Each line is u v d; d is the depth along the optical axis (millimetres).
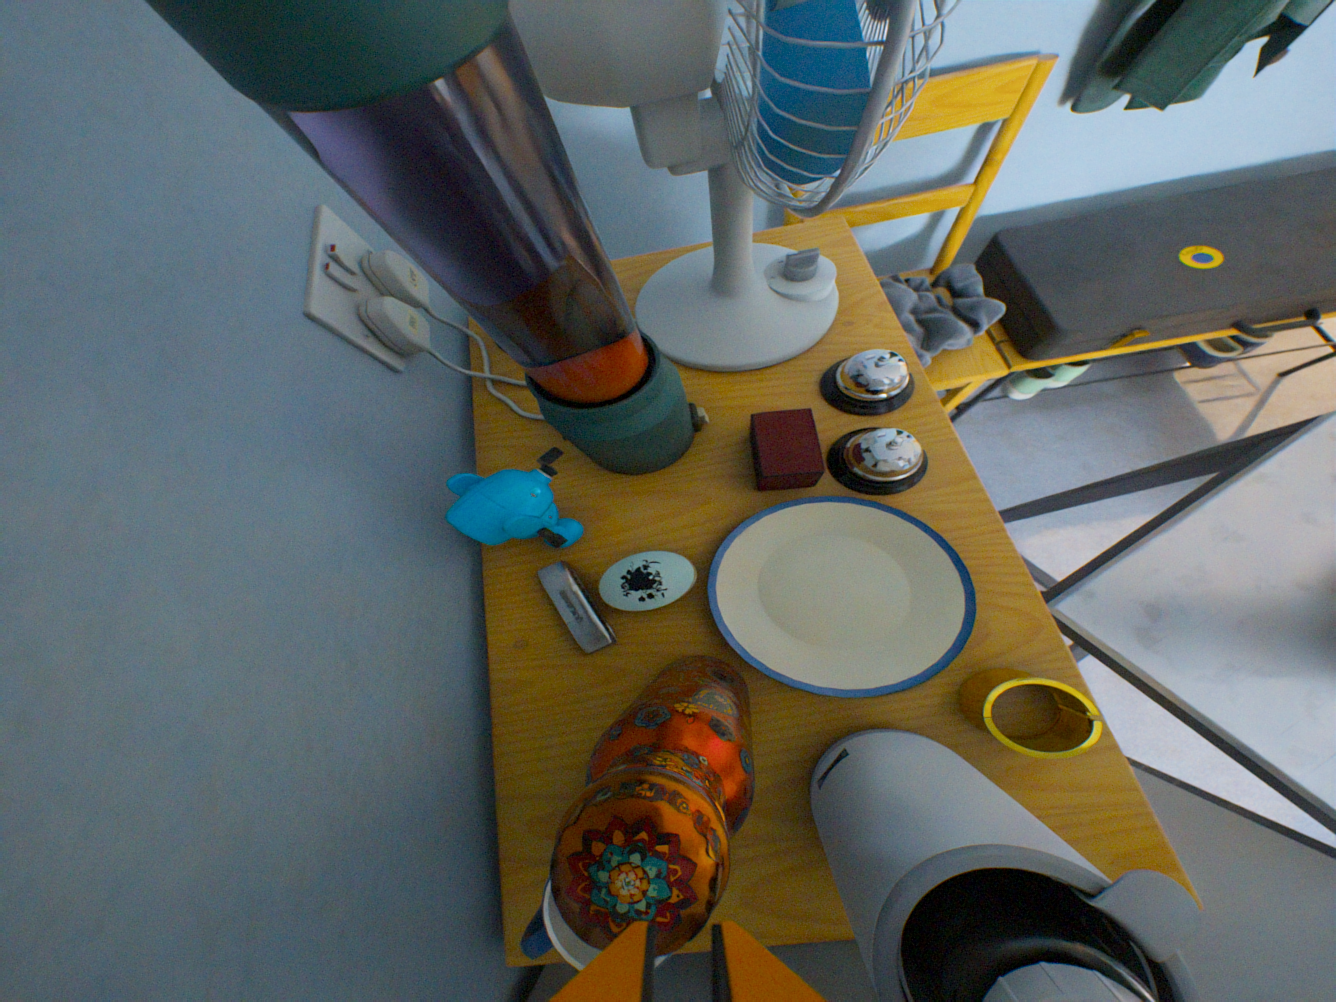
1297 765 312
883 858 179
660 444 338
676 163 276
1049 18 602
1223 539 367
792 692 323
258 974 182
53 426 167
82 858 146
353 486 298
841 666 314
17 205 173
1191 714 339
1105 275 830
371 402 336
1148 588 361
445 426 426
